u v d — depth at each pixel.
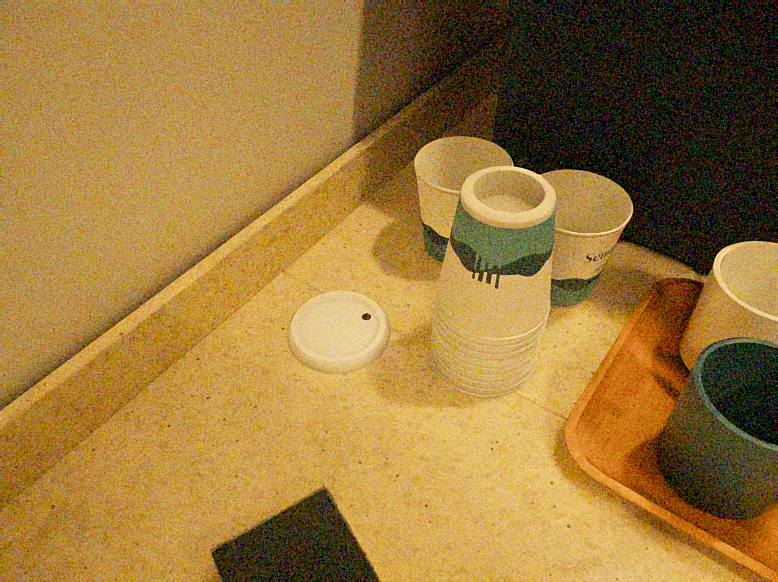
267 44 0.450
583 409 0.430
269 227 0.512
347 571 0.341
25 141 0.335
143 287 0.446
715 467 0.360
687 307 0.510
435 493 0.407
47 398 0.396
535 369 0.477
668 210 0.522
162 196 0.427
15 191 0.341
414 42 0.610
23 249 0.359
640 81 0.473
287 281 0.546
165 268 0.456
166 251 0.450
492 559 0.378
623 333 0.477
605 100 0.497
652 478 0.410
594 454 0.416
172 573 0.374
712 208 0.499
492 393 0.457
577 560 0.377
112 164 0.384
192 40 0.396
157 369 0.469
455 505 0.402
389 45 0.577
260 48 0.446
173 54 0.388
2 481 0.394
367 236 0.587
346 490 0.409
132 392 0.457
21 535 0.392
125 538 0.389
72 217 0.376
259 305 0.526
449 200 0.491
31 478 0.412
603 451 0.420
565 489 0.409
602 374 0.451
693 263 0.557
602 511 0.398
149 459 0.427
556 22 0.483
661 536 0.387
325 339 0.490
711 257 0.527
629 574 0.372
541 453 0.427
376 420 0.446
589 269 0.479
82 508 0.403
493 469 0.419
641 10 0.444
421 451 0.429
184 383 0.471
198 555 0.381
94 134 0.366
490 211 0.362
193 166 0.439
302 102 0.508
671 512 0.382
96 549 0.385
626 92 0.484
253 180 0.497
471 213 0.368
